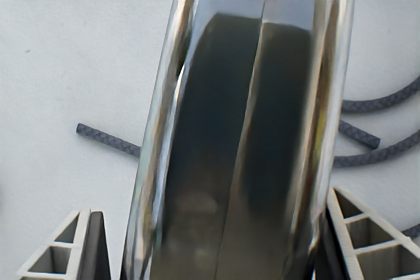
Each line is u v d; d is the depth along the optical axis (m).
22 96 0.488
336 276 0.138
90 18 0.495
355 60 0.475
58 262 0.155
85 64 0.489
